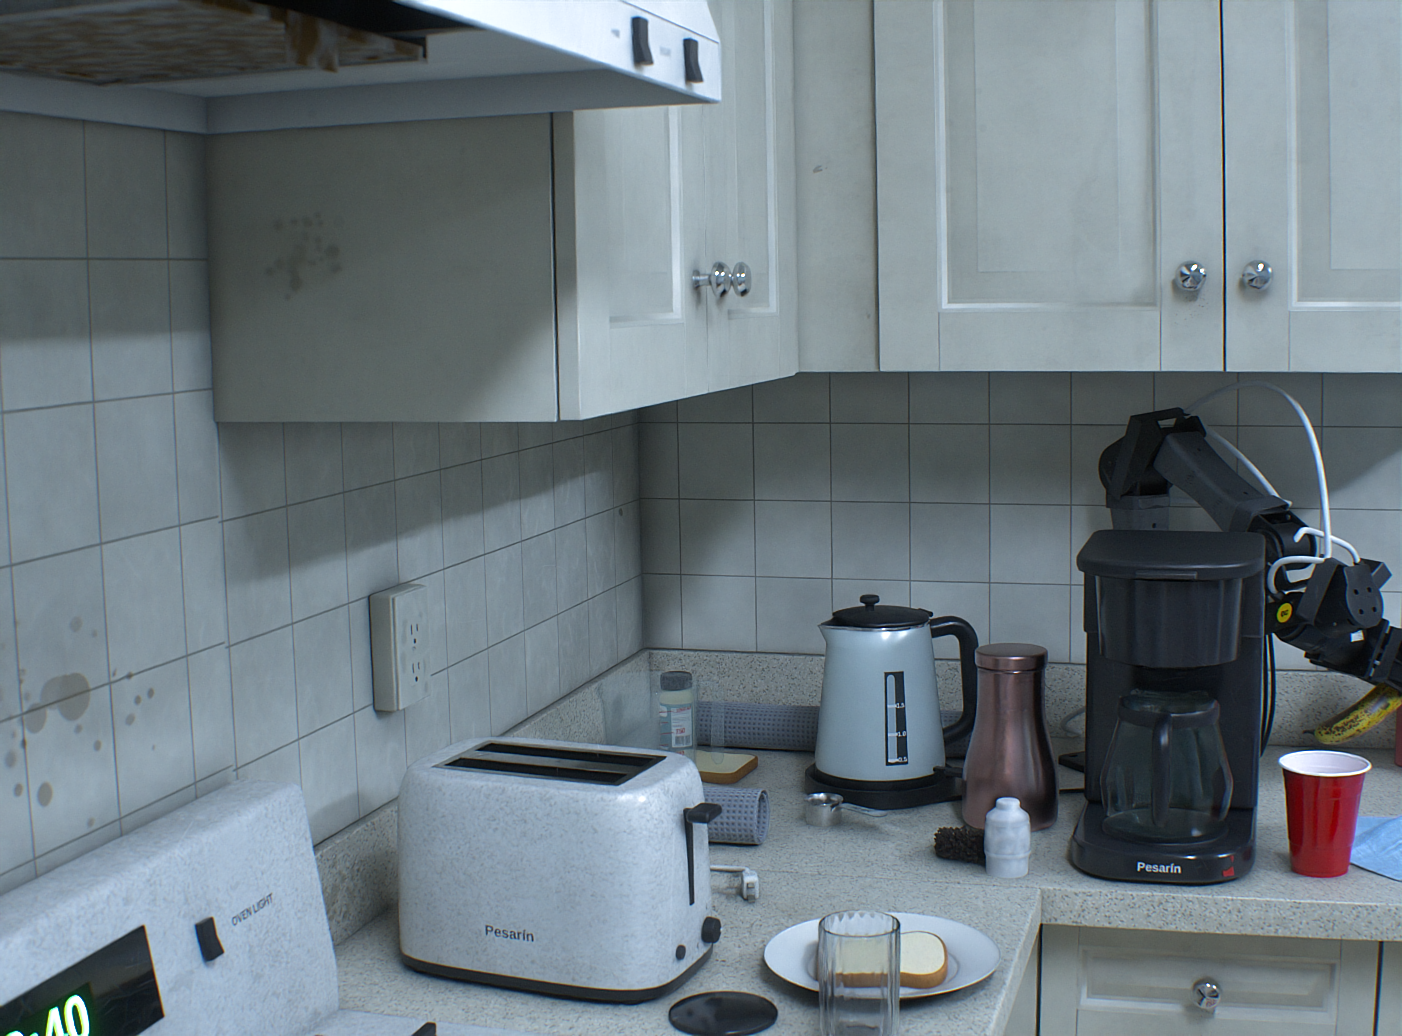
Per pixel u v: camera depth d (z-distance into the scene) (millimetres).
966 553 2420
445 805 1554
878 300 2109
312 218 1433
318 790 1654
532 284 1386
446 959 1567
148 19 945
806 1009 1501
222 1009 1329
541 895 1523
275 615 1578
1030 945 1710
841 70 2090
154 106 1367
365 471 1741
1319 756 1847
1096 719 1951
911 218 2067
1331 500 2278
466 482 1970
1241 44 1942
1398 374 2237
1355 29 1907
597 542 2372
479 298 1400
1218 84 1954
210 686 1475
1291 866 1818
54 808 1270
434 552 1893
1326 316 1949
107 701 1335
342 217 1425
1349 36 1909
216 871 1350
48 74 1135
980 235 2048
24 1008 1114
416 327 1417
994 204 2040
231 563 1507
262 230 1447
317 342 1443
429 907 1570
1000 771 1972
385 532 1784
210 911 1334
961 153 2048
